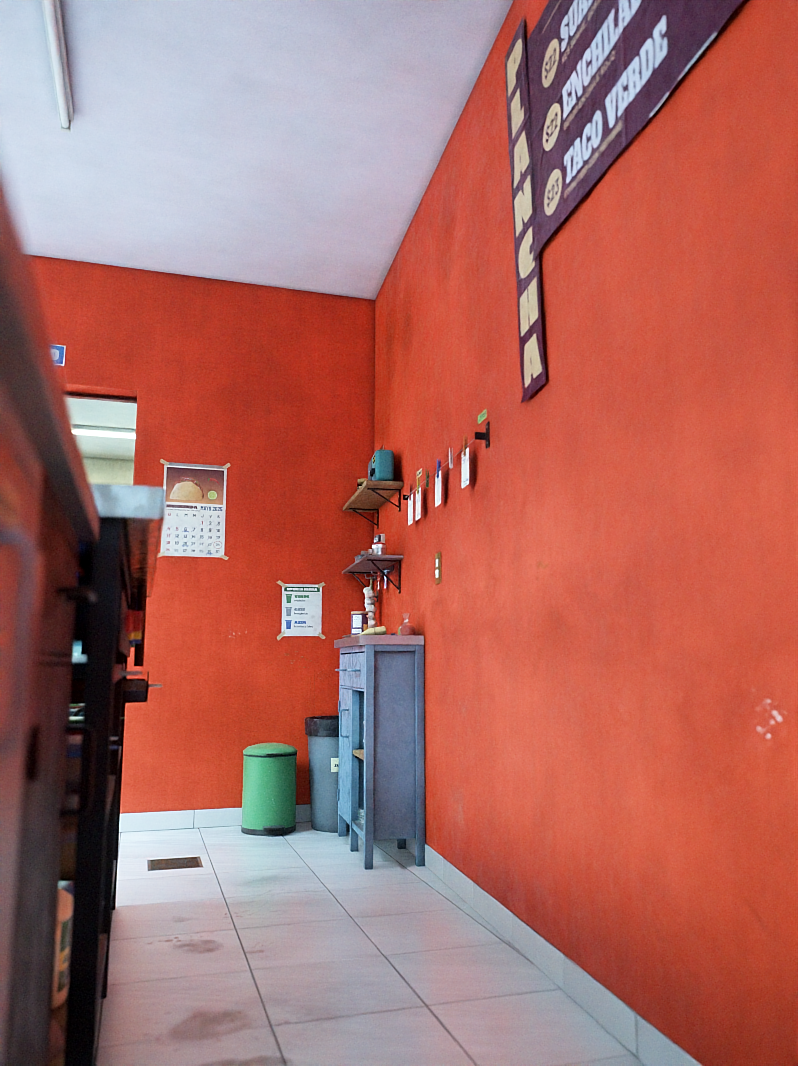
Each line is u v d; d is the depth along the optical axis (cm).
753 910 128.7
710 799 140.6
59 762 106.1
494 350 257.7
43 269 406.8
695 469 148.3
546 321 217.7
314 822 384.9
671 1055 148.9
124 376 410.9
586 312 194.3
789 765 121.9
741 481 135.3
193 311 425.9
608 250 184.3
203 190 351.6
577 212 201.1
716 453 142.2
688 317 152.1
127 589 220.8
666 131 161.9
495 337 257.1
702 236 148.6
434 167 335.6
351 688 351.2
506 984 198.1
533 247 225.8
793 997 119.5
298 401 435.5
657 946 155.2
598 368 187.2
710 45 148.2
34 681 78.3
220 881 293.5
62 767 111.7
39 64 277.9
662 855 154.5
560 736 200.4
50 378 56.7
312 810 387.1
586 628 188.7
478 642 263.2
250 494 420.9
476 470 271.2
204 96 293.6
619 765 171.6
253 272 424.8
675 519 154.1
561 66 212.0
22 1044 80.6
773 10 131.4
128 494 131.0
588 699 186.5
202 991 194.2
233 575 412.4
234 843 356.6
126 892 279.3
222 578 410.6
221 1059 160.5
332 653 421.4
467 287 287.9
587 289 194.2
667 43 160.8
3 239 37.3
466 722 272.5
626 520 172.2
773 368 128.4
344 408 442.5
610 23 185.8
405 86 288.7
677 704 151.3
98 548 130.4
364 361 449.8
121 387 409.6
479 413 270.1
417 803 317.9
